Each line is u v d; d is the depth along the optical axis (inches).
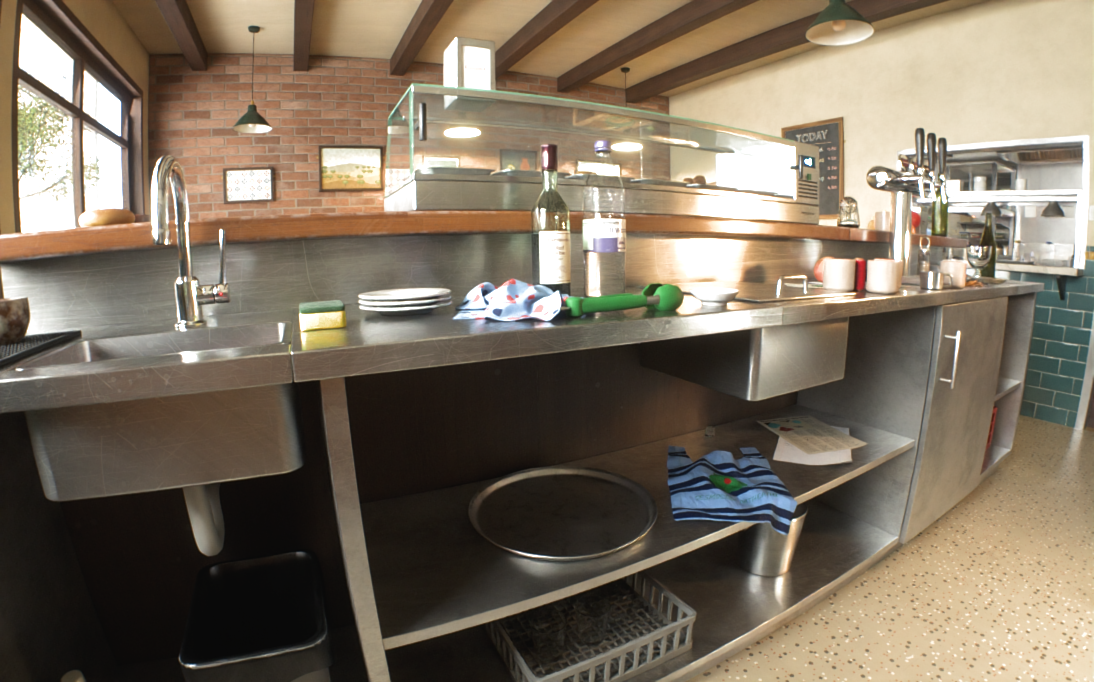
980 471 64.38
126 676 33.48
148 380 18.58
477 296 34.32
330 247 39.06
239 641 34.39
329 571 42.70
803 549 54.47
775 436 56.80
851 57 134.59
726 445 55.00
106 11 89.76
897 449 50.48
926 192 63.64
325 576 42.58
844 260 44.82
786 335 39.09
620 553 35.64
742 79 175.09
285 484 40.05
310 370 21.69
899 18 114.87
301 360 21.45
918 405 51.99
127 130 120.41
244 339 29.96
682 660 39.52
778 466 48.76
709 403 60.30
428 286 43.16
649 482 46.98
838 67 139.32
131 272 32.48
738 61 149.22
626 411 54.72
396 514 41.45
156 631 36.02
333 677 37.31
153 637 35.92
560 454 51.78
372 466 43.29
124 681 32.91
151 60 127.03
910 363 52.67
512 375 48.06
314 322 26.97
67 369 17.73
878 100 129.66
